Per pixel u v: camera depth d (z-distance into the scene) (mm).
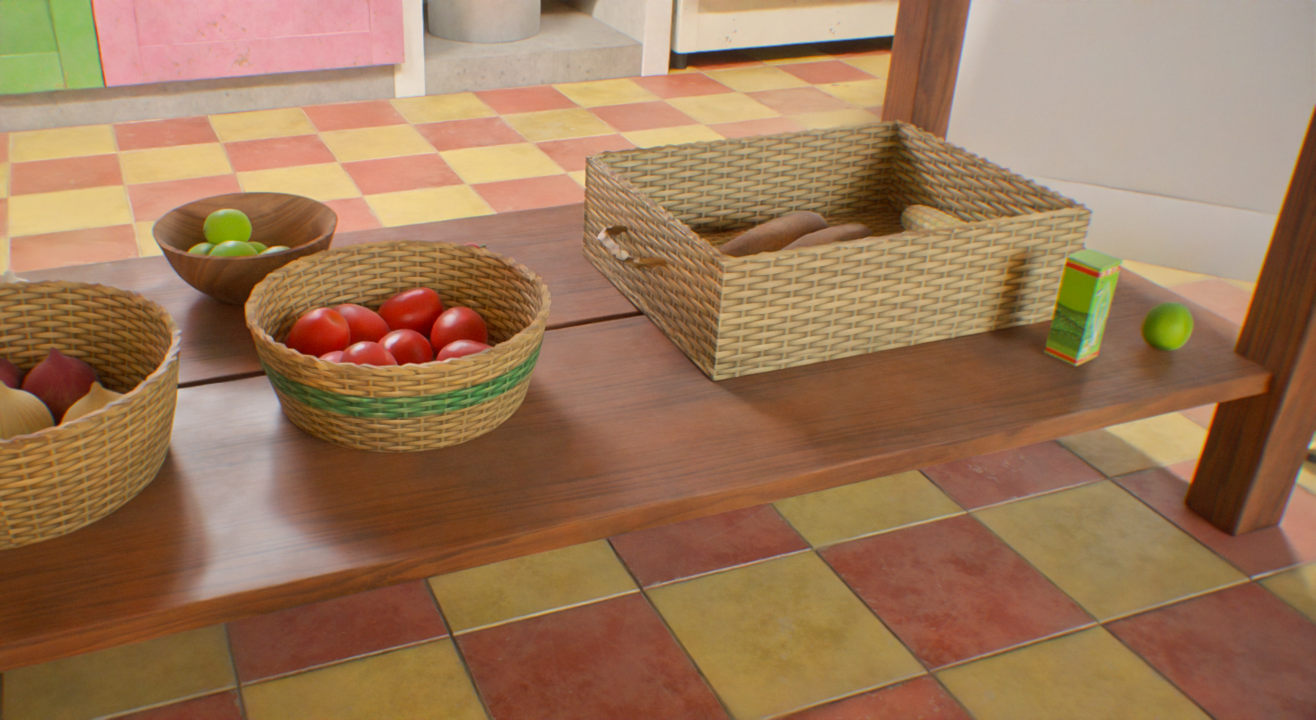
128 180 2245
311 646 1131
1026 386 1189
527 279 1176
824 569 1245
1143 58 1838
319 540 952
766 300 1164
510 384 1073
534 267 1429
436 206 2148
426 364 1006
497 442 1084
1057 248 1273
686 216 1479
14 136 2466
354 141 2468
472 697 1075
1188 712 1071
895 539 1292
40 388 1057
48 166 2307
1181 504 1358
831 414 1136
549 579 1224
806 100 2781
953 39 1659
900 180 1546
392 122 2587
